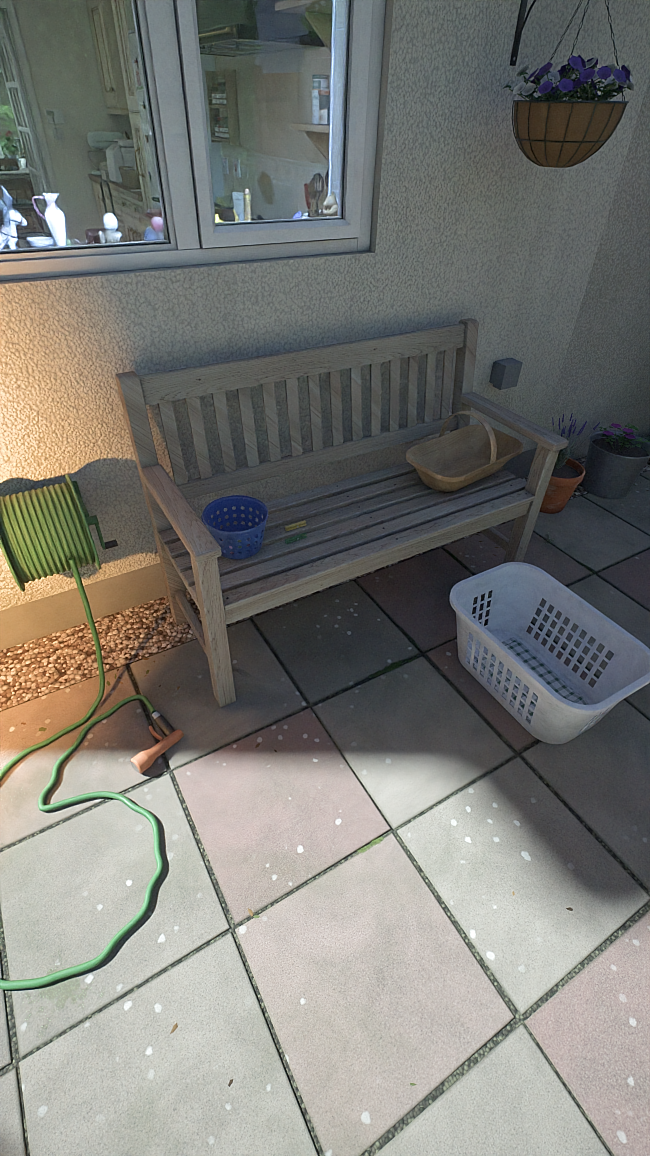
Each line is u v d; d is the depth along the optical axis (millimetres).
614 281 2409
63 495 1507
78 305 1425
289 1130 1019
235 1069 1081
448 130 1659
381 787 1541
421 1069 1090
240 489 2019
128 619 2023
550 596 1852
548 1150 1010
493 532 2231
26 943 1233
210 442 1846
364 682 1830
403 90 1531
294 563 1632
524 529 2058
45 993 1165
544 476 1919
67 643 1922
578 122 1455
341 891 1333
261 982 1190
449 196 1782
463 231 1882
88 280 1405
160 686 1787
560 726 1564
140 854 1385
